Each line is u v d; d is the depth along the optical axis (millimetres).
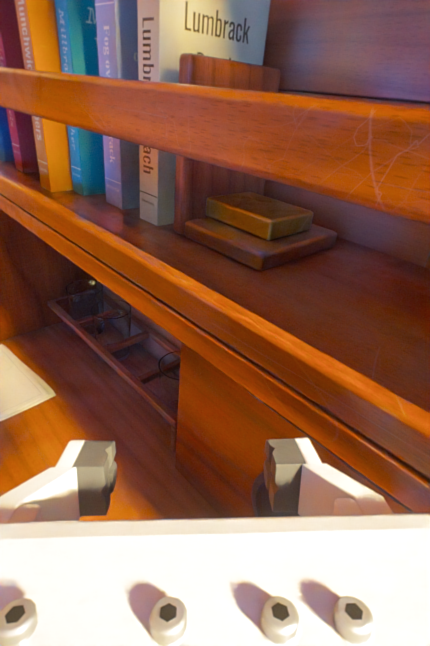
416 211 131
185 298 227
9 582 69
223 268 306
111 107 243
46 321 827
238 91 172
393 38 319
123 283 277
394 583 70
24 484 106
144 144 231
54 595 67
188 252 329
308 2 361
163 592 67
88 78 254
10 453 552
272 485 125
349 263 341
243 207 337
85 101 263
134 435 600
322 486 112
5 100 364
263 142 168
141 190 383
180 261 311
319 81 375
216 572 71
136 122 229
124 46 350
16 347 764
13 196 397
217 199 353
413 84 318
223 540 78
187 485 533
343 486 107
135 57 361
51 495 108
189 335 235
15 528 81
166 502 508
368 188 140
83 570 71
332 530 81
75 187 464
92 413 632
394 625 63
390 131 129
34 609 62
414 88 319
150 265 246
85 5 377
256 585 69
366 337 235
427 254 349
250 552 76
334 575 71
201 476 503
